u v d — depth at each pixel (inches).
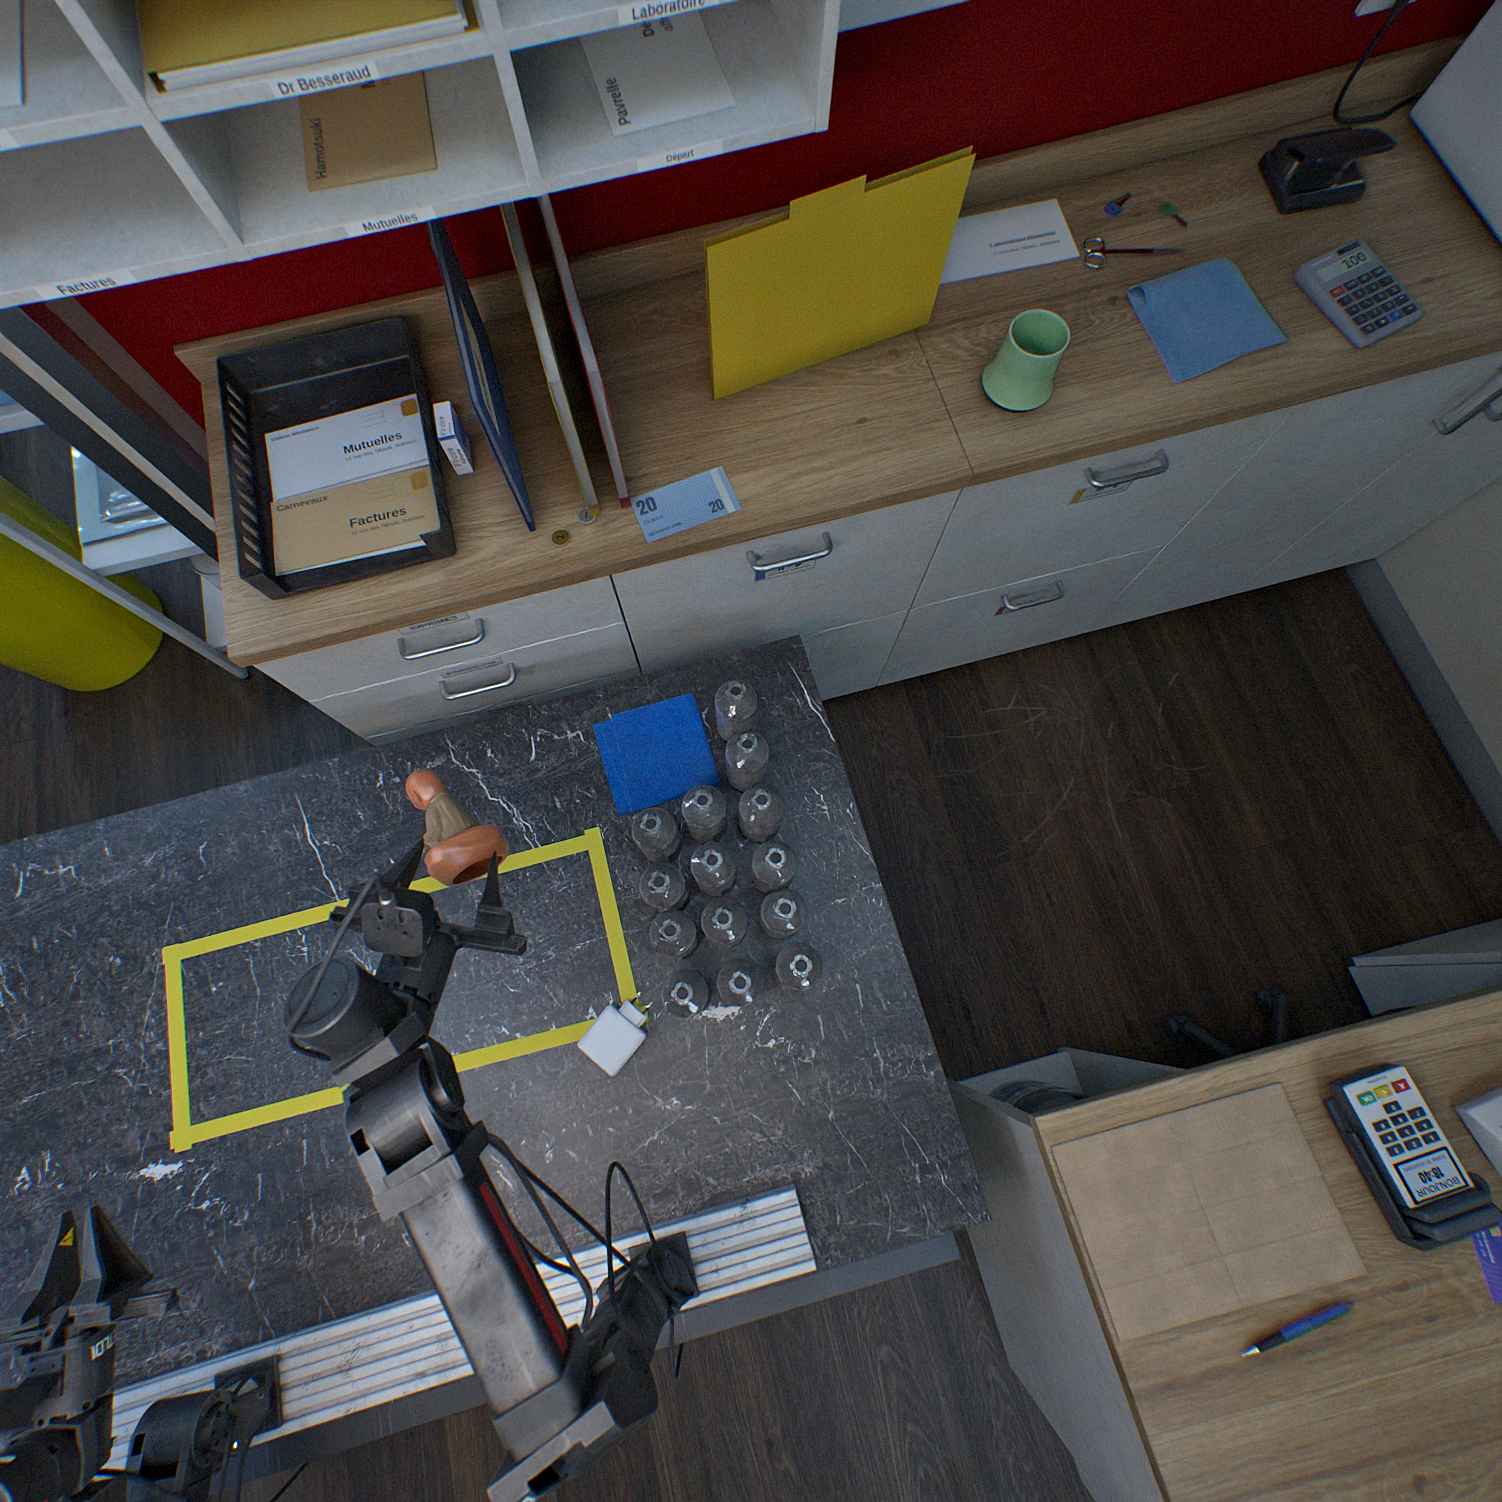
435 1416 36.66
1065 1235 39.28
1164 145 45.94
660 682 46.21
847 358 43.68
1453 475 59.78
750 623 52.50
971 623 62.86
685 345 44.25
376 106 27.33
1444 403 48.56
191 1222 39.09
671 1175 39.01
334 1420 36.65
